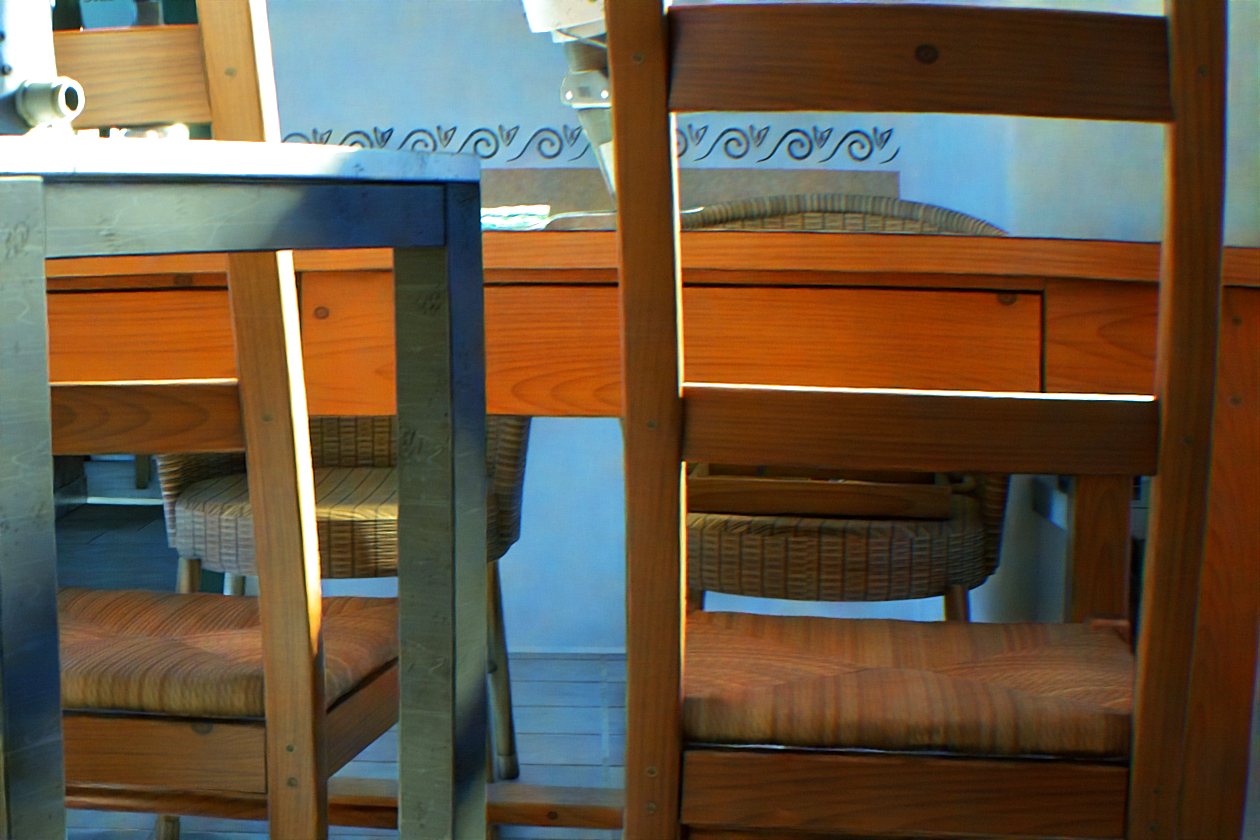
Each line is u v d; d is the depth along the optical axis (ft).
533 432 12.448
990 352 5.238
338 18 12.198
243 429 4.728
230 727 5.044
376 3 12.124
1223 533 5.082
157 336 5.993
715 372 5.502
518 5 11.923
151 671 5.162
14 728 2.944
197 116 4.423
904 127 11.500
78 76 4.447
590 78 5.599
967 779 4.387
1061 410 3.990
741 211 8.827
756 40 3.888
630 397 4.315
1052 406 3.992
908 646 5.133
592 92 5.620
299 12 12.246
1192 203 3.718
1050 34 3.665
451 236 3.681
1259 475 5.016
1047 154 8.880
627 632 4.546
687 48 3.970
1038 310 5.170
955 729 4.403
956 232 8.379
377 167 3.481
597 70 5.567
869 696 4.582
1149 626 4.115
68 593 6.317
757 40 3.887
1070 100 3.686
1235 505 5.055
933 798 4.423
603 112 5.726
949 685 4.660
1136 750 4.216
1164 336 3.867
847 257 5.182
